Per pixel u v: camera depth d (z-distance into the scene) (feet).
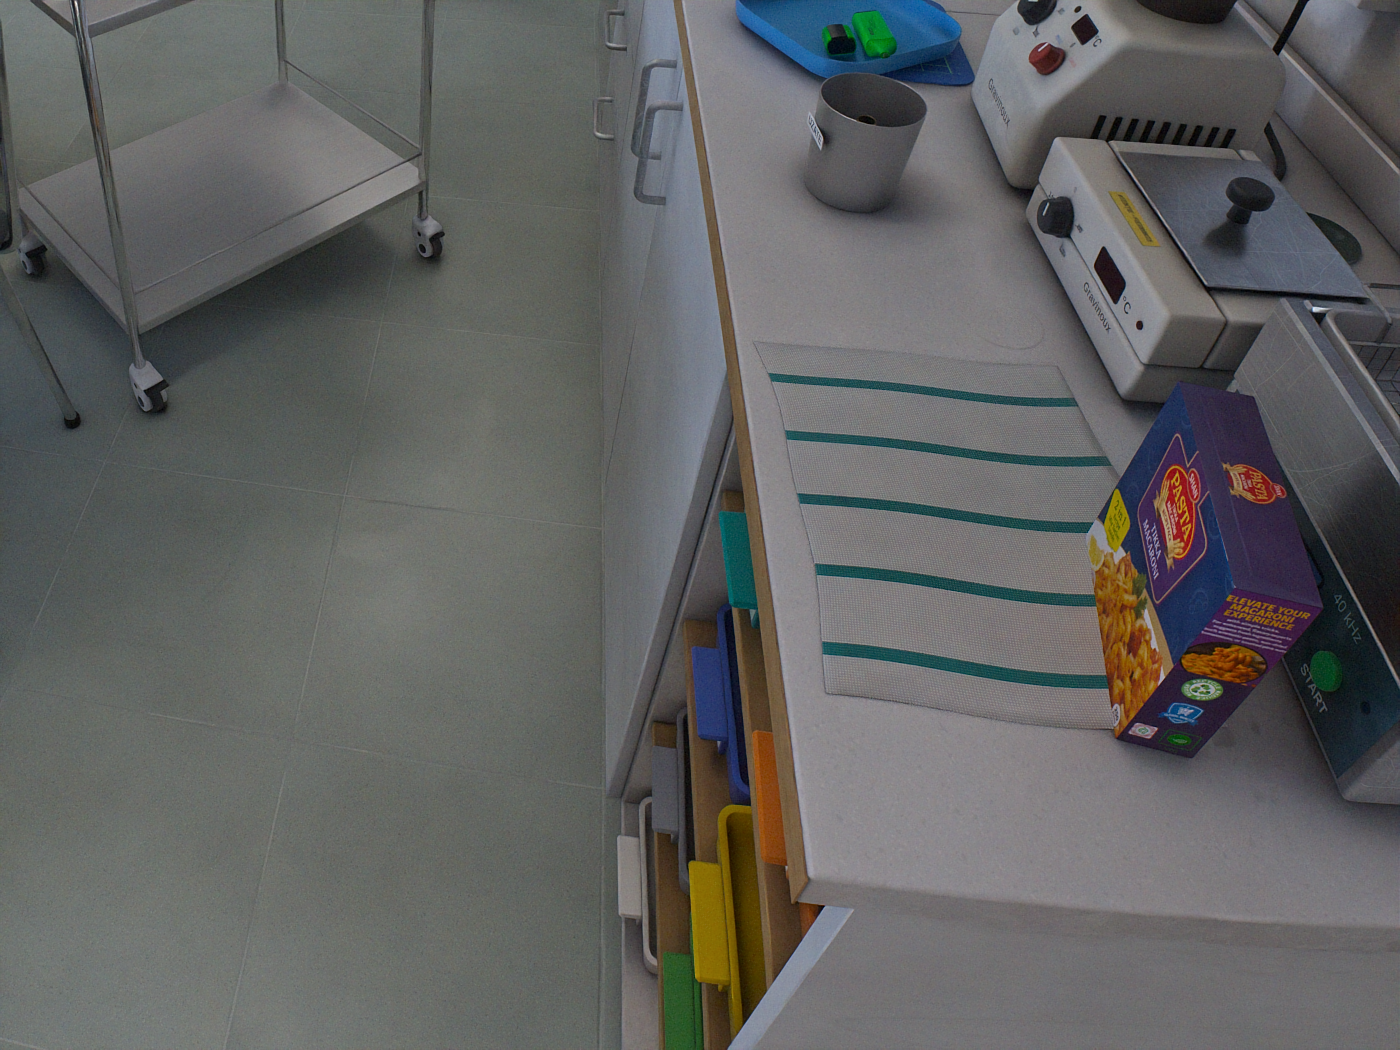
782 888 2.140
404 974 3.907
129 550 5.484
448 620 5.118
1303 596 1.426
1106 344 2.327
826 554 2.012
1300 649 1.697
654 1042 3.385
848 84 2.899
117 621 5.158
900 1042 1.905
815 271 2.663
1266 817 1.564
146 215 6.769
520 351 6.545
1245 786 1.607
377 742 4.648
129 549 5.489
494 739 4.640
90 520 5.638
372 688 4.852
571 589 5.229
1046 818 1.599
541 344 6.587
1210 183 2.424
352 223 6.720
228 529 5.575
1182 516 1.648
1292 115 3.077
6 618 5.179
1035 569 1.959
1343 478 1.658
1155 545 1.716
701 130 3.188
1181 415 1.729
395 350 6.585
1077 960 1.614
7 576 5.371
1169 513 1.694
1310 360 1.774
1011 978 1.683
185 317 6.870
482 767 4.543
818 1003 1.852
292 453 5.968
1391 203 2.652
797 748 1.720
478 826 4.343
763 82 3.381
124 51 9.642
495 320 6.768
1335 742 1.579
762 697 2.481
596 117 6.683
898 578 1.962
